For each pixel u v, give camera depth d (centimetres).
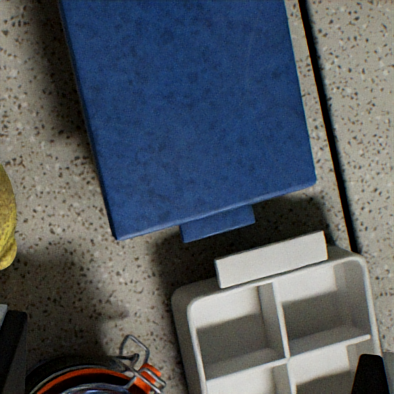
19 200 54.7
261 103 50.5
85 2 48.0
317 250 55.1
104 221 55.8
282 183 51.5
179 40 49.1
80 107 54.4
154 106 49.5
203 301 57.3
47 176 54.8
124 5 48.3
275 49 50.1
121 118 49.3
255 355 57.7
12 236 50.4
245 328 58.1
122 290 56.7
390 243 59.2
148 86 49.3
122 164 49.8
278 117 50.8
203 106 50.0
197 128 50.1
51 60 53.7
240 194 51.2
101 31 48.4
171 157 50.1
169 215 50.7
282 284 58.0
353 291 57.6
